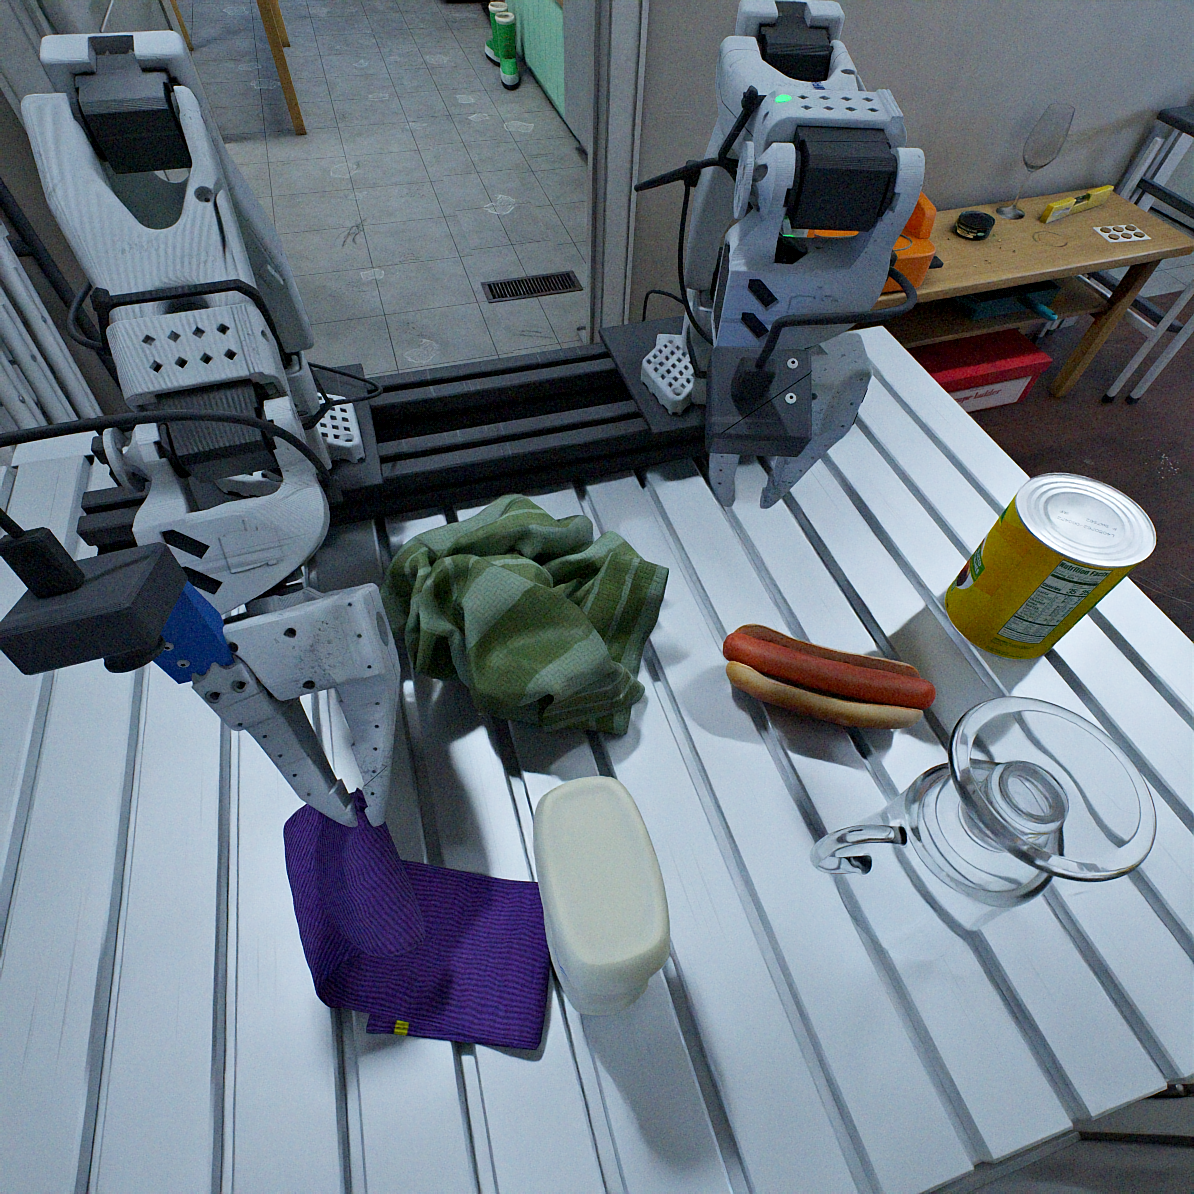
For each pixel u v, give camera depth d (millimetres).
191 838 385
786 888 379
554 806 254
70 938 355
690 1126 316
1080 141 1806
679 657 465
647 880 240
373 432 522
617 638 438
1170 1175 626
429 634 378
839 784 415
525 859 384
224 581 256
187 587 232
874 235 262
